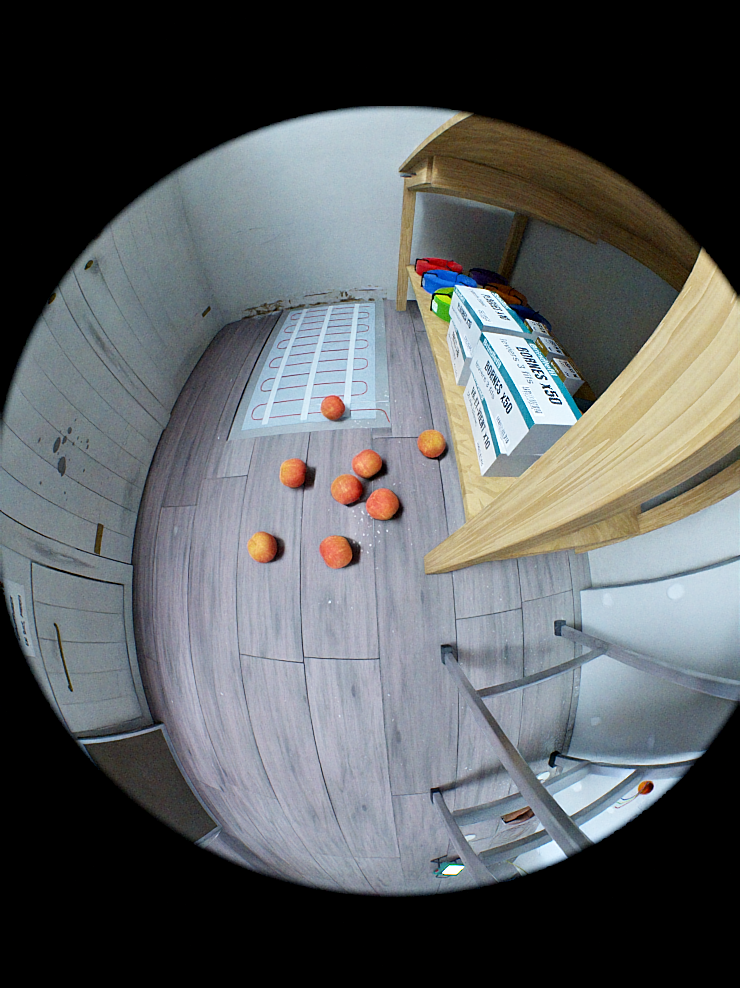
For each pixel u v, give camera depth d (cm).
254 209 41.0
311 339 97.4
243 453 73.9
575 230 23.0
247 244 60.9
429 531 67.6
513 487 19.1
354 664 54.6
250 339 97.7
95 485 40.1
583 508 11.1
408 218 55.3
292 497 69.3
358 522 67.7
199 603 56.3
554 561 65.5
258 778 34.6
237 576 60.4
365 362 91.3
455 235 71.0
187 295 63.5
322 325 102.0
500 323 34.9
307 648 55.3
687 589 23.0
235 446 74.7
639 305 26.7
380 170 32.8
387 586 62.2
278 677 51.4
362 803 34.6
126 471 56.1
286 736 44.2
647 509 42.1
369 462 65.2
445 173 16.7
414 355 92.6
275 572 61.7
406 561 64.6
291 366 90.2
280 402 82.9
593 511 10.6
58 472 22.0
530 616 59.8
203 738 37.8
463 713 49.8
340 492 62.3
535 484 15.9
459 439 45.1
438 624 59.1
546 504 14.6
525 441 30.7
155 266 31.9
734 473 12.2
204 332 89.5
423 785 39.0
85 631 23.9
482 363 36.0
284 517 67.2
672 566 32.0
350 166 28.6
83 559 31.9
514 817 24.5
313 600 59.9
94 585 34.8
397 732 47.4
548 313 67.3
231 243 56.2
